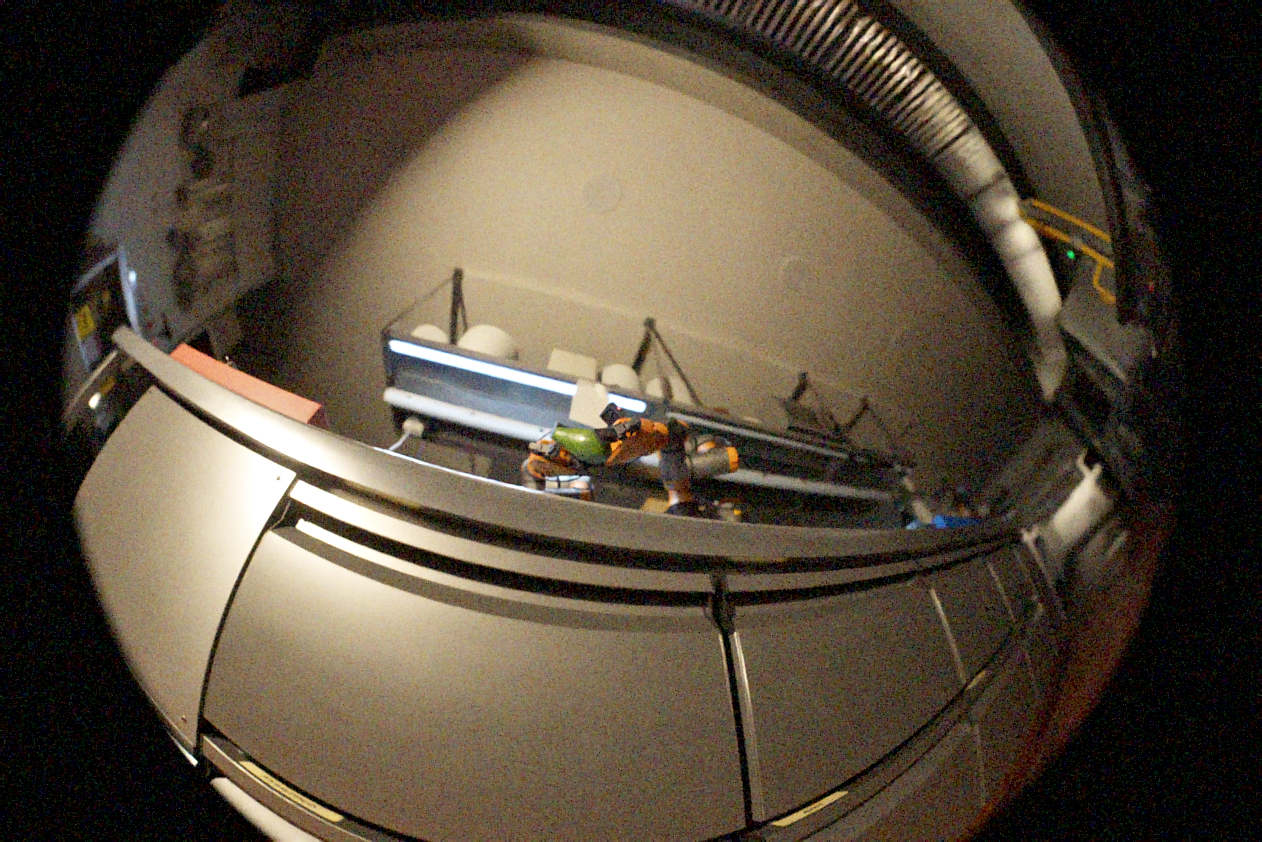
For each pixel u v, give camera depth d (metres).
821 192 1.524
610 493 3.049
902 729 0.188
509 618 0.258
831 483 1.807
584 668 0.240
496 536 0.337
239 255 1.086
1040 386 1.858
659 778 0.162
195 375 0.233
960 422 2.783
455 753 0.139
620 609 0.324
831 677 0.267
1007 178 0.880
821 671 0.274
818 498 1.969
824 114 1.208
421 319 1.976
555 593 0.317
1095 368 0.602
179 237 0.480
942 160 1.128
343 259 1.642
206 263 0.790
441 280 1.825
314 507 0.249
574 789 0.142
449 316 1.979
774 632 0.314
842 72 0.963
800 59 0.972
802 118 0.946
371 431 2.605
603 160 1.469
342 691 0.135
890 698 0.234
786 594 0.391
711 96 1.139
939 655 0.288
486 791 0.119
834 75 0.984
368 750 0.105
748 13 0.875
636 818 0.124
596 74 1.170
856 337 2.124
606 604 0.324
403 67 0.972
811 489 1.732
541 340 2.067
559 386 1.316
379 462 0.318
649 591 0.352
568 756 0.167
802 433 1.619
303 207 1.351
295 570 0.191
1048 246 0.992
